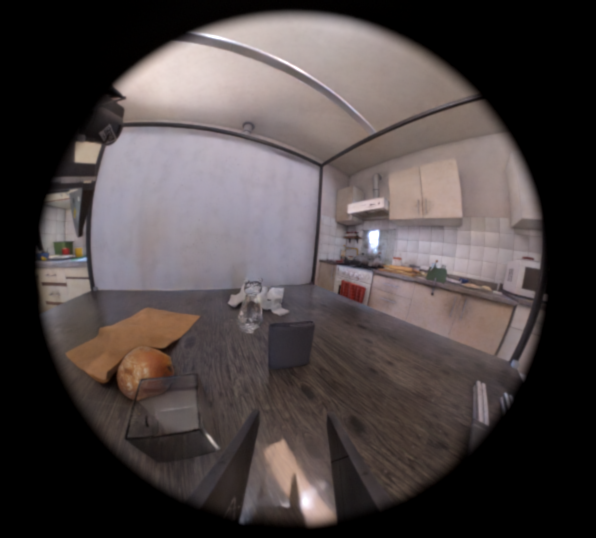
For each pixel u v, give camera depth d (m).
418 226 1.248
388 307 1.144
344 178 2.113
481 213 0.592
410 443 0.068
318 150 1.590
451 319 0.624
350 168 1.910
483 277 0.624
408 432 0.084
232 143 0.572
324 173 1.894
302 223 0.886
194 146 0.478
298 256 0.911
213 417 0.116
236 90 0.640
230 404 0.145
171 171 0.454
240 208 0.676
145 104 0.426
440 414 0.087
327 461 0.074
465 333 0.509
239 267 0.734
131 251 0.430
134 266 0.447
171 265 0.551
